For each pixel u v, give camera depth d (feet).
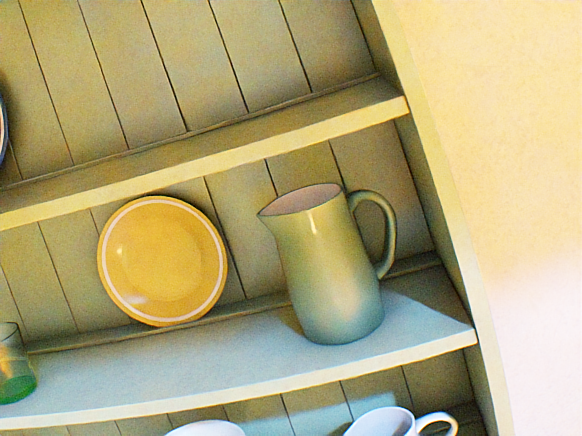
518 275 2.575
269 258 2.763
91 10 2.977
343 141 2.680
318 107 2.263
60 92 3.020
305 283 2.120
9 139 3.100
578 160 2.512
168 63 2.882
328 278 2.081
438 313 2.025
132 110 2.927
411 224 2.601
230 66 2.809
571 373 2.478
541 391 2.516
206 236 2.778
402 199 2.613
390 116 1.910
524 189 2.577
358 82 2.496
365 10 2.209
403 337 1.963
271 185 2.761
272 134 2.046
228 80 2.811
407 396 2.588
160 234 2.865
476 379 2.212
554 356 2.509
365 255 2.158
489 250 2.615
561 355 2.499
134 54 2.923
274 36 2.757
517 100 2.590
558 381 2.494
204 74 2.839
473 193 2.639
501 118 2.609
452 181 1.847
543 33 2.560
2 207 2.397
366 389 2.640
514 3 2.594
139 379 2.319
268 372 2.064
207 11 2.834
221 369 2.199
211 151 2.127
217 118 2.824
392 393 2.607
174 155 2.312
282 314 2.497
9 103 3.092
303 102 2.525
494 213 2.612
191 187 2.856
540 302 2.542
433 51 2.689
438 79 2.683
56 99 3.026
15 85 3.082
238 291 2.799
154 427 2.907
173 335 2.644
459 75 2.659
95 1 2.972
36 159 3.056
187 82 2.859
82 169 2.777
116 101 2.947
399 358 1.892
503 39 2.608
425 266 2.420
